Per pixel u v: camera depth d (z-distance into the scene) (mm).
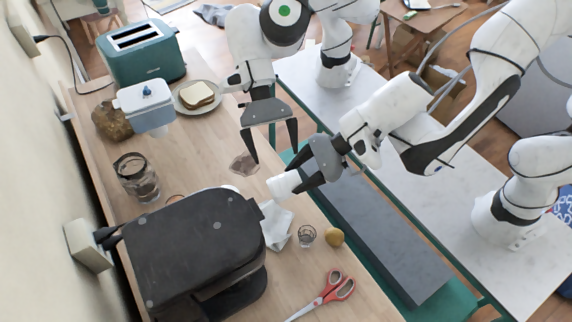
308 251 928
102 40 1162
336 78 1368
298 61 1497
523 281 945
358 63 1488
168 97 950
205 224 638
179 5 3222
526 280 947
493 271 959
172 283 572
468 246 1002
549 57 2000
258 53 748
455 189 1120
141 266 587
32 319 408
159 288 566
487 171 1168
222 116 1220
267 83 764
